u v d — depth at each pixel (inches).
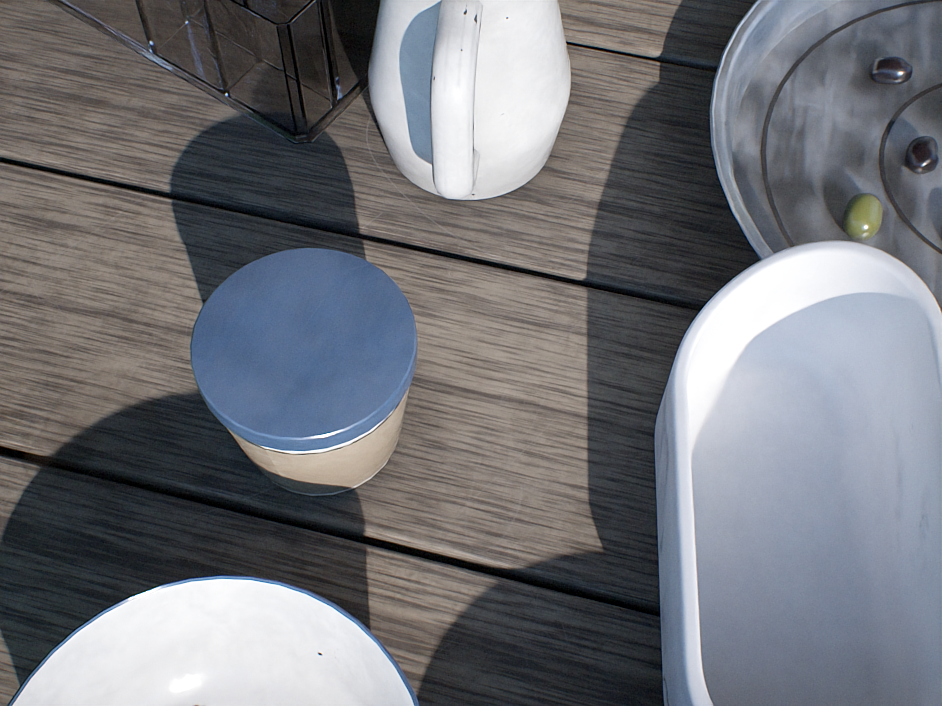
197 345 19.47
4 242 24.18
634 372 22.66
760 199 24.44
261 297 19.93
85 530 21.12
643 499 21.38
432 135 20.47
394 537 21.07
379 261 23.93
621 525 21.14
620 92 26.10
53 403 22.37
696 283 23.64
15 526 21.16
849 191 24.54
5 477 21.63
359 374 19.20
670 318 23.25
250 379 19.16
